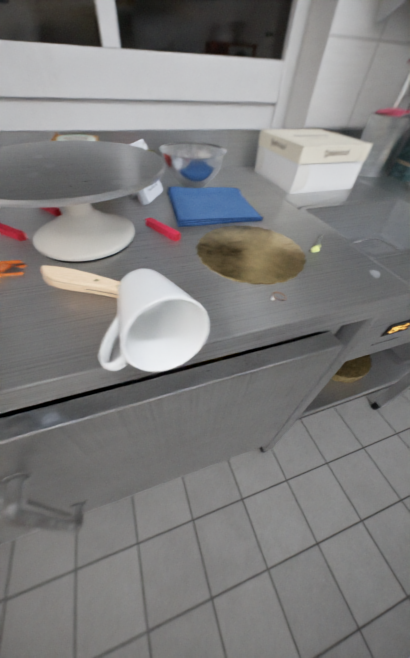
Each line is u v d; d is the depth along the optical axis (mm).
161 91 727
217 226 506
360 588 779
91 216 409
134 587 760
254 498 931
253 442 751
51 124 709
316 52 710
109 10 594
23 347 276
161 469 630
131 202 573
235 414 511
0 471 355
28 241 434
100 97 695
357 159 647
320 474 996
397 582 792
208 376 380
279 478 980
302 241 477
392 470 1017
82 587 756
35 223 482
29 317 308
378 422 1156
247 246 449
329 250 457
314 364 453
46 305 324
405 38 723
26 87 638
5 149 397
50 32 3138
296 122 833
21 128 696
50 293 341
